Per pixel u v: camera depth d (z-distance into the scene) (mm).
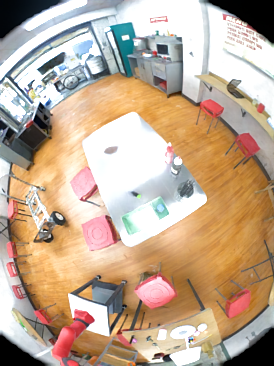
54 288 1313
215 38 439
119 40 1517
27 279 1427
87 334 889
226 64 734
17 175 2456
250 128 1141
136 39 1349
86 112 2476
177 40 964
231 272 968
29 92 3439
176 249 1265
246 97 864
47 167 2148
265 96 555
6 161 2526
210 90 1399
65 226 1639
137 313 757
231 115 1372
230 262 1026
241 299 491
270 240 894
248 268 831
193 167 1537
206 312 415
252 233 1052
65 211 1720
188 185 529
